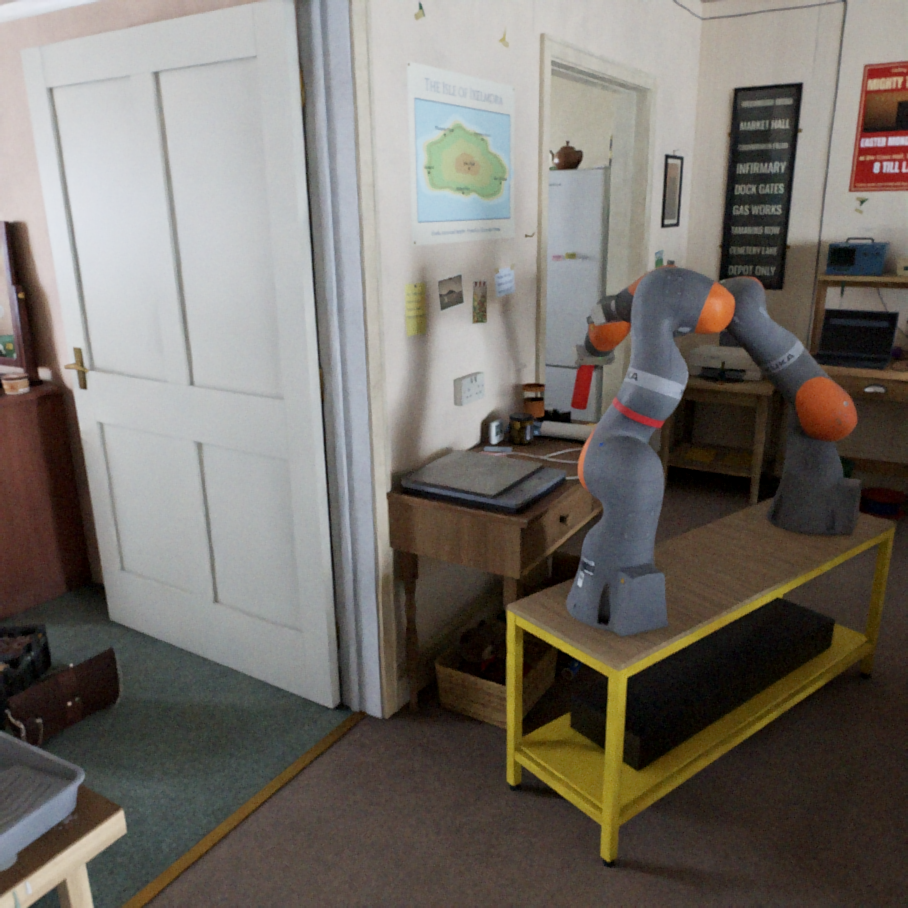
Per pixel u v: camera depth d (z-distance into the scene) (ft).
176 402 8.445
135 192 8.016
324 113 6.655
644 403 5.999
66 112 8.264
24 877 3.101
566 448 8.888
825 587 10.876
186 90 7.300
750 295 7.451
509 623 6.729
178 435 8.569
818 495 7.968
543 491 7.387
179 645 9.581
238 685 8.854
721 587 6.938
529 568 7.235
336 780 7.361
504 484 7.330
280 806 7.051
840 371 12.256
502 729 8.039
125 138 7.893
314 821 6.873
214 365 8.048
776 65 13.561
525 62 8.872
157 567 9.488
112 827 3.424
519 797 7.113
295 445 7.658
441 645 8.980
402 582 8.207
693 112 14.304
